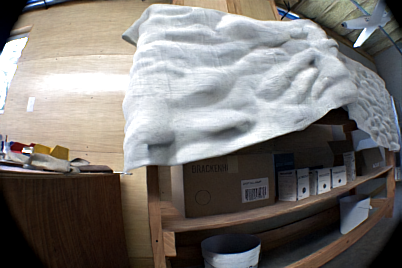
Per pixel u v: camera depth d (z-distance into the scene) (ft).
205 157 1.699
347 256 2.480
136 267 3.140
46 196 0.694
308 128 5.281
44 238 0.557
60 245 0.698
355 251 2.521
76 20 4.005
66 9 3.965
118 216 2.759
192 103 1.865
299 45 2.255
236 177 2.564
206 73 1.982
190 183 2.353
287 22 2.429
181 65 1.988
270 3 4.621
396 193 4.910
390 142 3.287
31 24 3.489
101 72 3.949
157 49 1.933
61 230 0.772
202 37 2.183
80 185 1.258
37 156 0.871
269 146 4.728
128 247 3.234
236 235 3.246
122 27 4.359
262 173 2.706
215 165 2.512
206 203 2.352
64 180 0.965
